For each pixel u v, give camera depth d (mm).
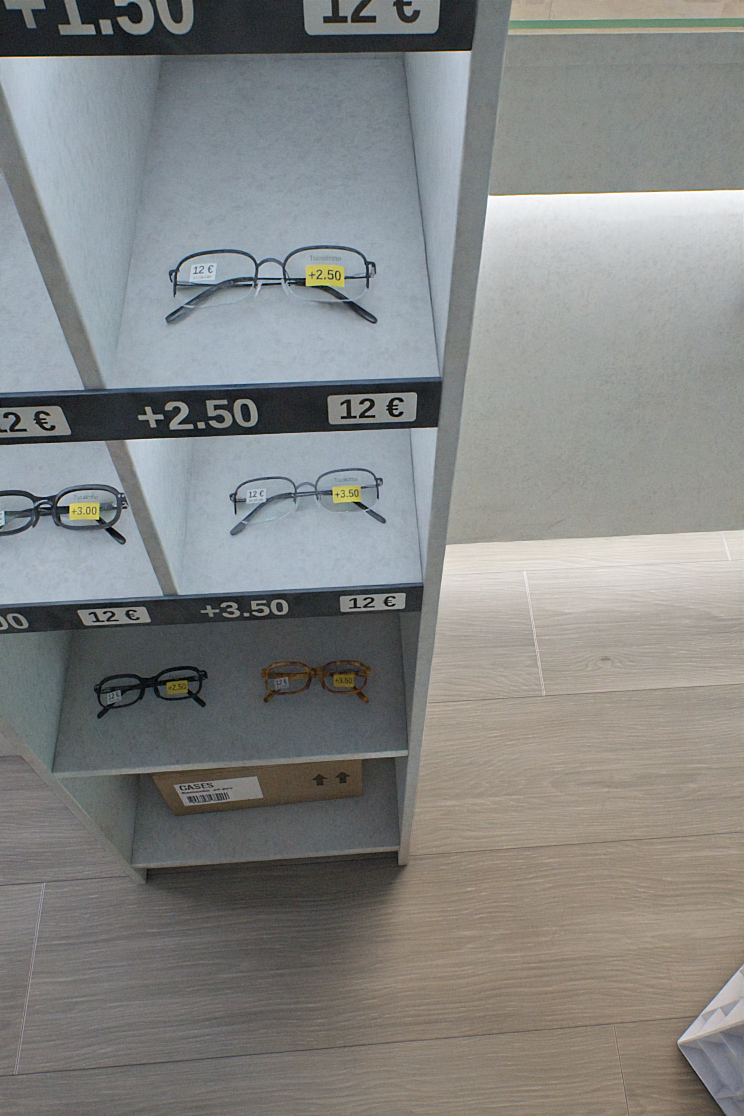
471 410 1193
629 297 1051
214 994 1176
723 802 1333
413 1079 1130
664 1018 1175
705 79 781
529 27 708
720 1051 1080
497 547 1567
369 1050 1146
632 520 1440
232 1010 1166
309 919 1229
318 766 1109
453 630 1476
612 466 1318
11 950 1197
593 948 1219
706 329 1103
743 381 1187
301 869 1264
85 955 1196
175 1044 1143
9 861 1259
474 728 1385
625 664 1452
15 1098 1107
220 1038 1148
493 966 1203
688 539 1588
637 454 1299
